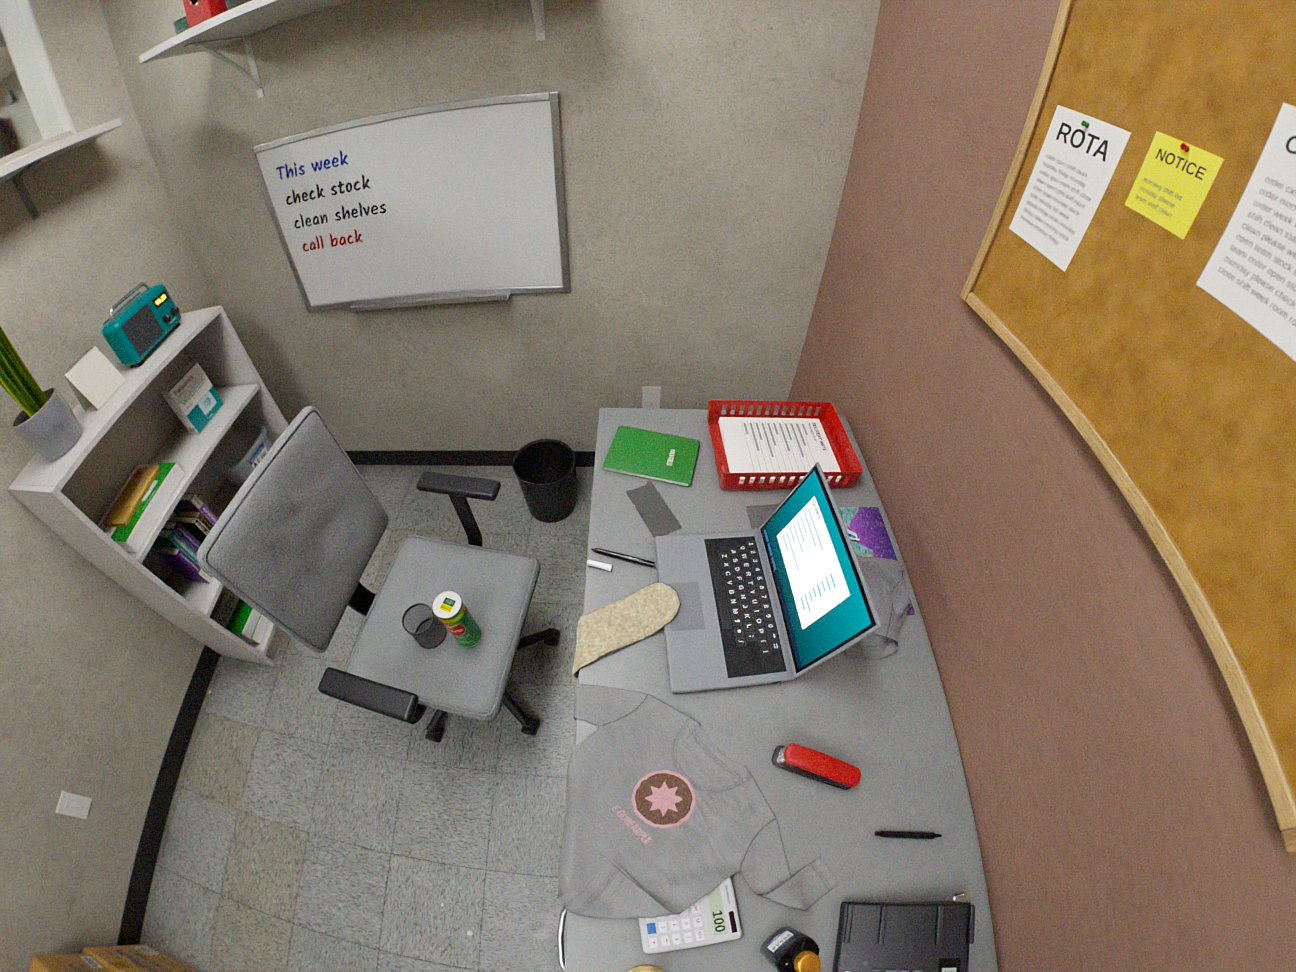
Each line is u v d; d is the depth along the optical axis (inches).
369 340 61.88
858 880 21.30
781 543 34.82
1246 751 7.81
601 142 43.22
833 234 49.99
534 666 58.97
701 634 32.45
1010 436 24.59
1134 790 12.46
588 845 23.36
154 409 44.14
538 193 47.15
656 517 40.11
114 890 26.03
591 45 35.30
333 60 33.34
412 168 43.71
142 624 41.71
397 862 40.98
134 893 28.46
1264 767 6.61
